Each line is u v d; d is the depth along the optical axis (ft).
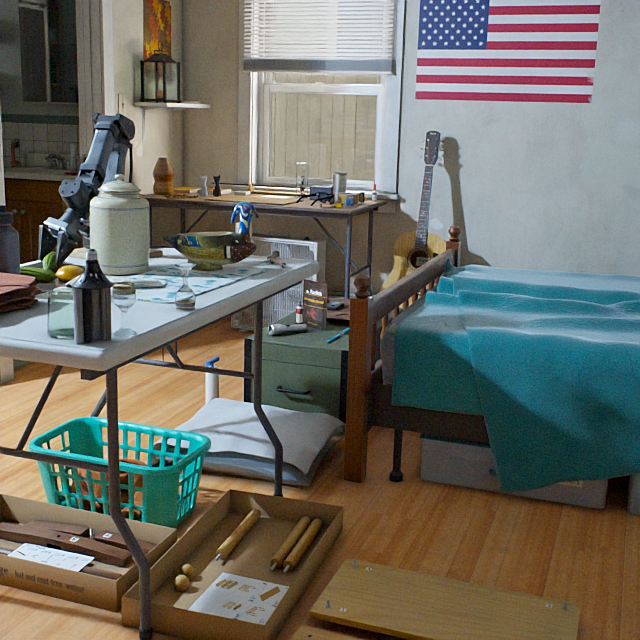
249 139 16.690
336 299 13.293
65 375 13.284
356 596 7.149
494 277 12.544
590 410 8.850
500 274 12.781
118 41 14.805
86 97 14.552
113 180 8.940
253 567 7.834
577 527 8.804
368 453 10.568
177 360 9.110
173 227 17.186
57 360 5.693
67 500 8.626
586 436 8.920
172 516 8.435
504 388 9.104
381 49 15.459
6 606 7.143
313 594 7.448
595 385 8.791
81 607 7.159
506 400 9.114
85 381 13.022
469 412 9.297
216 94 16.797
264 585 7.538
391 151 15.813
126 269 8.078
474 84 15.151
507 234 15.459
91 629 6.862
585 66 14.499
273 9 15.945
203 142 17.083
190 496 8.714
